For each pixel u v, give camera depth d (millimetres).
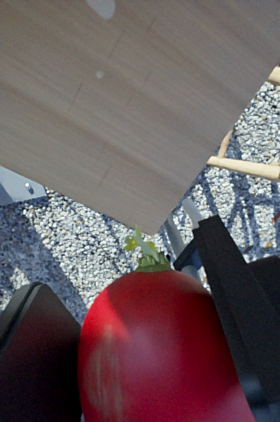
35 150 167
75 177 178
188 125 168
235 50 150
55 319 67
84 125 163
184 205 493
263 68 156
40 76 148
